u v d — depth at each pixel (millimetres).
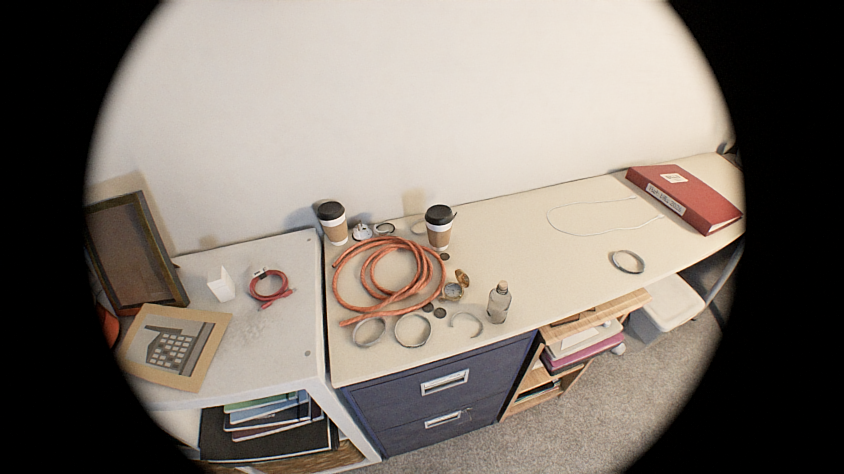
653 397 975
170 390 410
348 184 714
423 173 753
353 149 664
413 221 792
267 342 486
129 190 566
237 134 574
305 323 515
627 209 778
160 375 420
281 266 631
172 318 506
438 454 924
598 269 619
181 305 537
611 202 808
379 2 504
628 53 693
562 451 889
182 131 537
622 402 987
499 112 706
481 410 811
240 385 425
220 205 654
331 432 608
